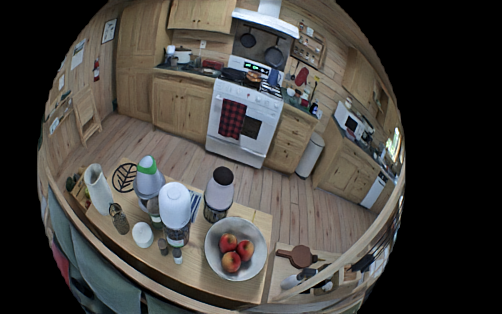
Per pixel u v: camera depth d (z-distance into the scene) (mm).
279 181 2232
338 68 1600
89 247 533
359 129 1634
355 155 1707
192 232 703
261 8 1357
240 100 1748
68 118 1453
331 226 1853
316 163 2369
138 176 615
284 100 1721
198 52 2113
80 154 1815
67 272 445
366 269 480
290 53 1786
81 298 405
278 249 895
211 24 1567
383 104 1288
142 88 2164
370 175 1743
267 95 1673
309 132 1799
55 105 912
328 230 1805
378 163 1583
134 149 2116
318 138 2032
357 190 1984
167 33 1824
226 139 2081
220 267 601
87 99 1718
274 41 1753
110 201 623
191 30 1906
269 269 943
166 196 494
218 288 560
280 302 700
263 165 2341
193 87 1875
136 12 1359
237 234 700
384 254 664
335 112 1953
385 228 1885
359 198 2053
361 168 1757
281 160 2138
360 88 1358
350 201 2223
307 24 1400
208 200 662
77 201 801
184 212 505
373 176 1716
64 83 1014
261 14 1330
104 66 1915
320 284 611
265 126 1844
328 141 2069
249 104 1748
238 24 1730
